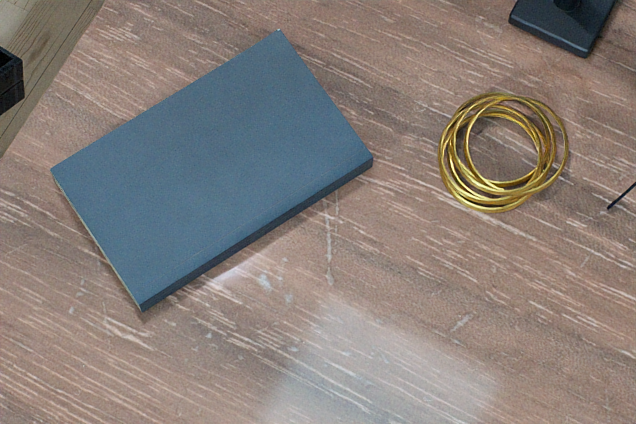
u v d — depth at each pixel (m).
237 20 1.007
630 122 0.980
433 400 0.914
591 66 0.995
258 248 0.949
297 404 0.913
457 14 1.008
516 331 0.930
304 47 1.000
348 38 1.002
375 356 0.924
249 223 0.934
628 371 0.921
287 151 0.950
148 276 0.921
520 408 0.912
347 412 0.912
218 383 0.918
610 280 0.941
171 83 0.990
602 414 0.911
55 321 0.932
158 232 0.931
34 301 0.937
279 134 0.955
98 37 1.002
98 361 0.923
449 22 1.006
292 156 0.949
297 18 1.007
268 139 0.953
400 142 0.975
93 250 0.949
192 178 0.944
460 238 0.951
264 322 0.932
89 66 0.995
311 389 0.917
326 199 0.961
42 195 0.962
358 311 0.934
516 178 0.966
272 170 0.946
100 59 0.997
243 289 0.940
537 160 0.970
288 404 0.914
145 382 0.918
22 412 0.912
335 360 0.923
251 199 0.939
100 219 0.934
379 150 0.973
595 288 0.940
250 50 0.974
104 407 0.913
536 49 0.999
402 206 0.959
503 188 0.964
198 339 0.928
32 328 0.931
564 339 0.928
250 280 0.942
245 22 1.006
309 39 1.002
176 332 0.930
